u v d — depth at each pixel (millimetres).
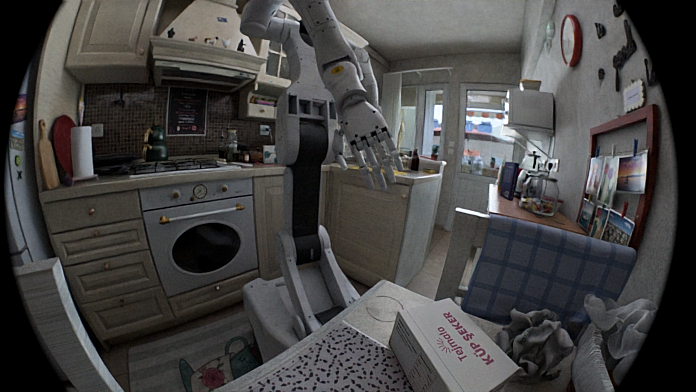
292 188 711
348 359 227
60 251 328
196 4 733
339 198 1508
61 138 382
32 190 231
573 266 229
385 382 190
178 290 801
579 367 86
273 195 1197
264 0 407
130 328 572
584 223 408
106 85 642
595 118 372
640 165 150
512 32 1334
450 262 394
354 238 1452
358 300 379
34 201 242
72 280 362
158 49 598
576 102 521
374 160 340
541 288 274
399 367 211
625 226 193
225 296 1030
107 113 700
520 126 985
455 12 1376
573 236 238
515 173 826
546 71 921
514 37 1399
